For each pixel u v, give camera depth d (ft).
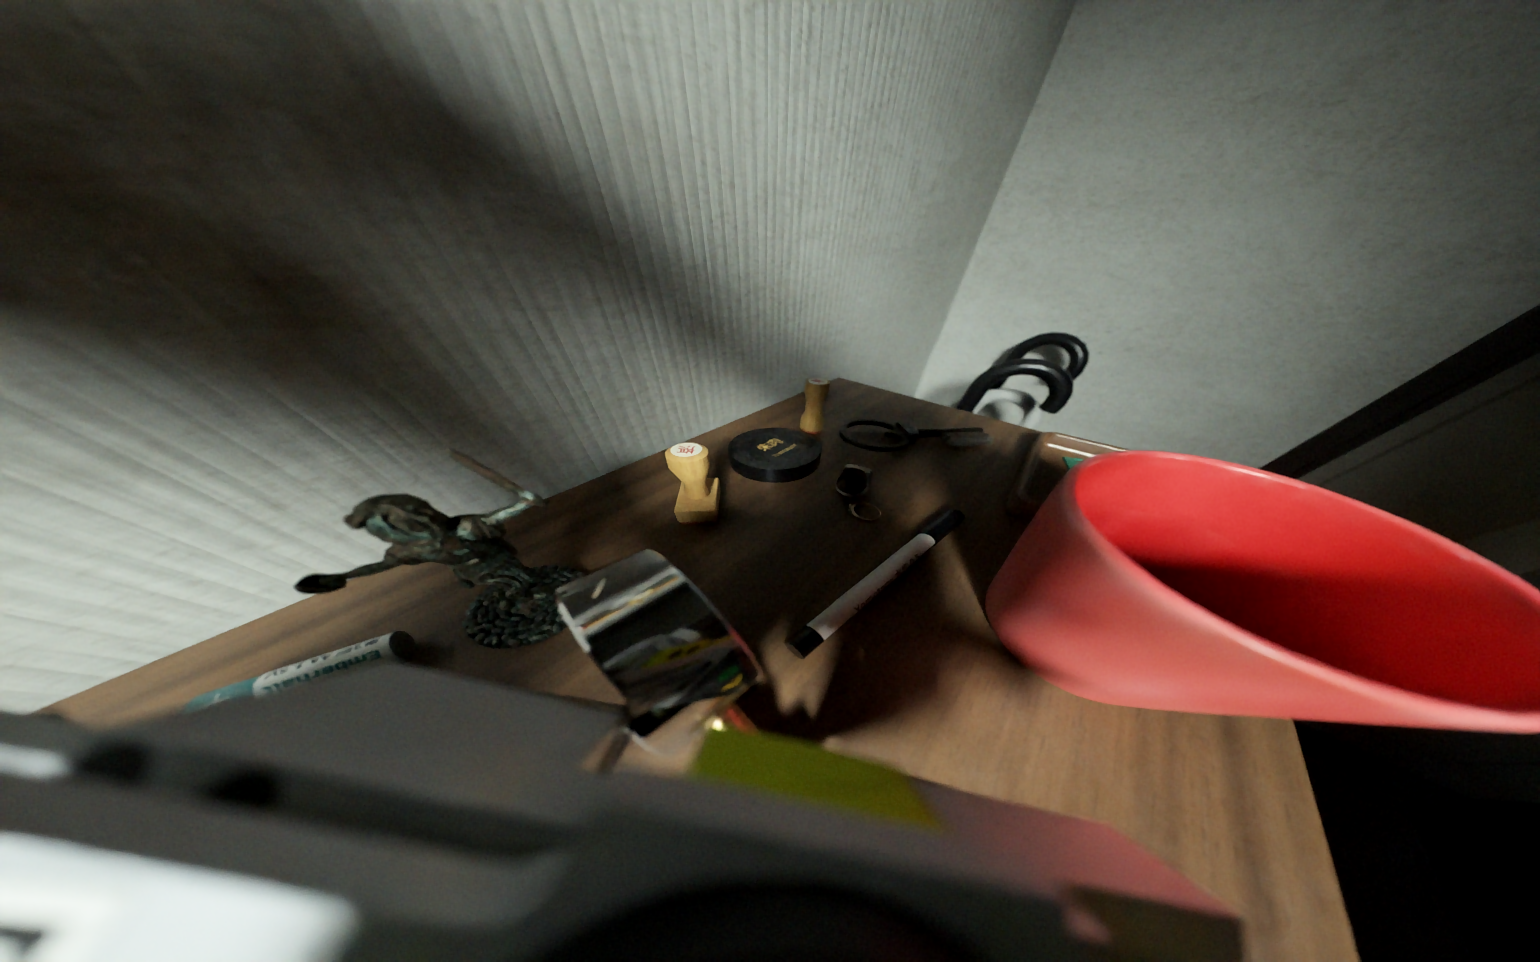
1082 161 1.383
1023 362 1.262
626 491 0.747
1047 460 0.922
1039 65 1.227
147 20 0.268
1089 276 1.587
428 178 0.405
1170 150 1.261
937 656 0.498
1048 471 0.879
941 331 2.078
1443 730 2.198
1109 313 1.632
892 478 0.841
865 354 1.507
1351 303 1.269
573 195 0.508
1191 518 0.478
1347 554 0.380
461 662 0.456
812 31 0.620
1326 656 0.359
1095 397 1.881
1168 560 0.516
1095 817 0.370
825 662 0.483
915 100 0.892
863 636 0.516
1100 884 0.165
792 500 0.755
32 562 0.359
